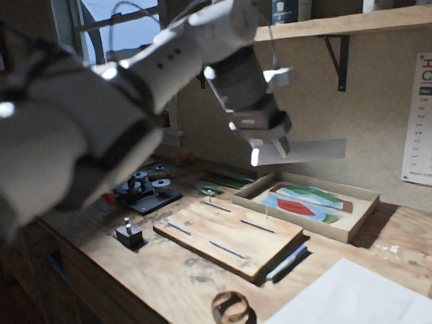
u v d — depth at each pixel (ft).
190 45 1.297
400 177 2.752
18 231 3.376
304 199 2.963
